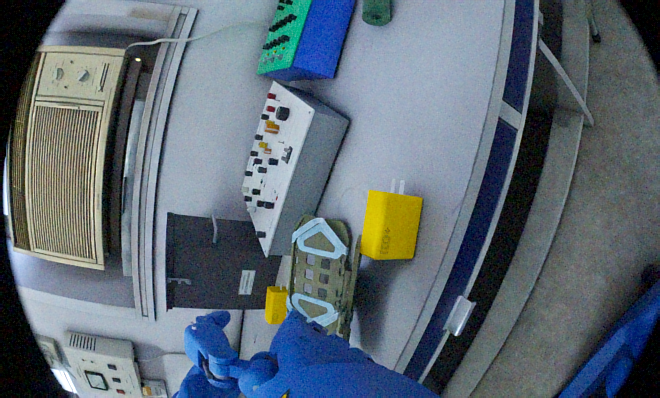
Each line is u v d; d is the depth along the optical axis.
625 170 0.588
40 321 0.530
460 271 0.378
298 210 0.533
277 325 0.666
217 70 0.681
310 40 0.508
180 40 0.574
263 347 0.738
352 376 0.077
